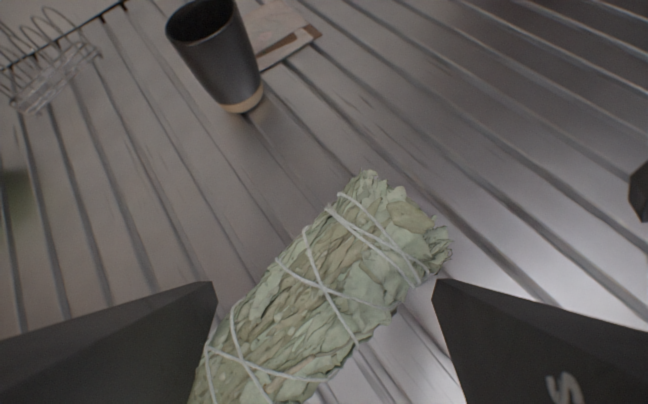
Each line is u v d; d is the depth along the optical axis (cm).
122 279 32.6
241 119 39.6
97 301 32.0
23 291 34.3
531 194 28.4
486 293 8.5
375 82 38.0
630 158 28.2
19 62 61.3
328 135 35.8
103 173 40.0
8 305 33.8
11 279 35.4
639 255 24.7
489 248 27.9
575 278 24.8
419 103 35.4
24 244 37.2
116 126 43.5
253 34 46.2
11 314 33.2
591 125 30.3
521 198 28.4
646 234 25.3
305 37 43.9
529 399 6.0
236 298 29.4
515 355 6.4
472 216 28.6
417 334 25.3
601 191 27.4
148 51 50.2
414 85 38.3
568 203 27.5
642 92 31.1
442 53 38.1
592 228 26.2
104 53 52.4
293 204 32.7
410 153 32.7
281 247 30.8
